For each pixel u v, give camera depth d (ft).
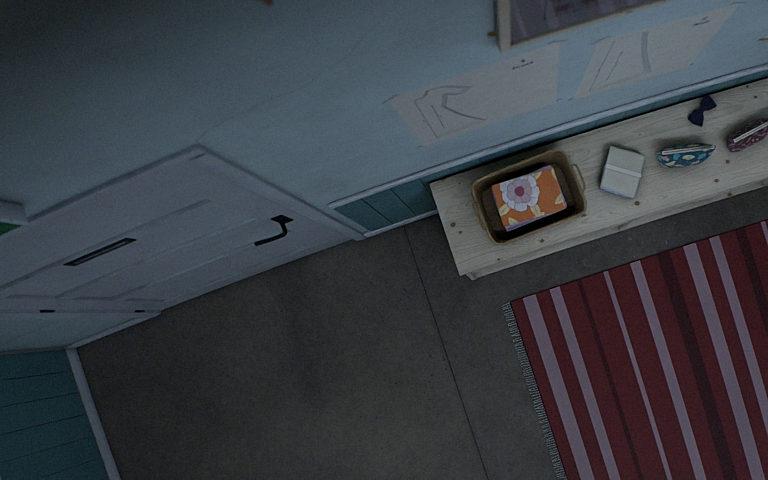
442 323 12.574
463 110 7.162
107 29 3.506
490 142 8.855
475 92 6.708
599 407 12.587
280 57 4.622
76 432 12.196
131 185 6.005
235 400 12.859
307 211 9.062
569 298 12.425
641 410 12.562
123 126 4.767
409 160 8.470
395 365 12.679
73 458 11.891
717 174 9.597
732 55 8.026
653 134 9.582
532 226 9.747
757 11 6.622
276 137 6.146
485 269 12.128
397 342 12.638
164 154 5.577
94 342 12.867
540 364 12.557
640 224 11.948
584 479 12.722
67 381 12.363
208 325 12.747
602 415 12.599
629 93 8.486
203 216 7.995
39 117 4.143
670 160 9.316
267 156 6.566
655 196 9.665
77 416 12.367
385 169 8.518
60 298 9.004
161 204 7.002
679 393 12.505
